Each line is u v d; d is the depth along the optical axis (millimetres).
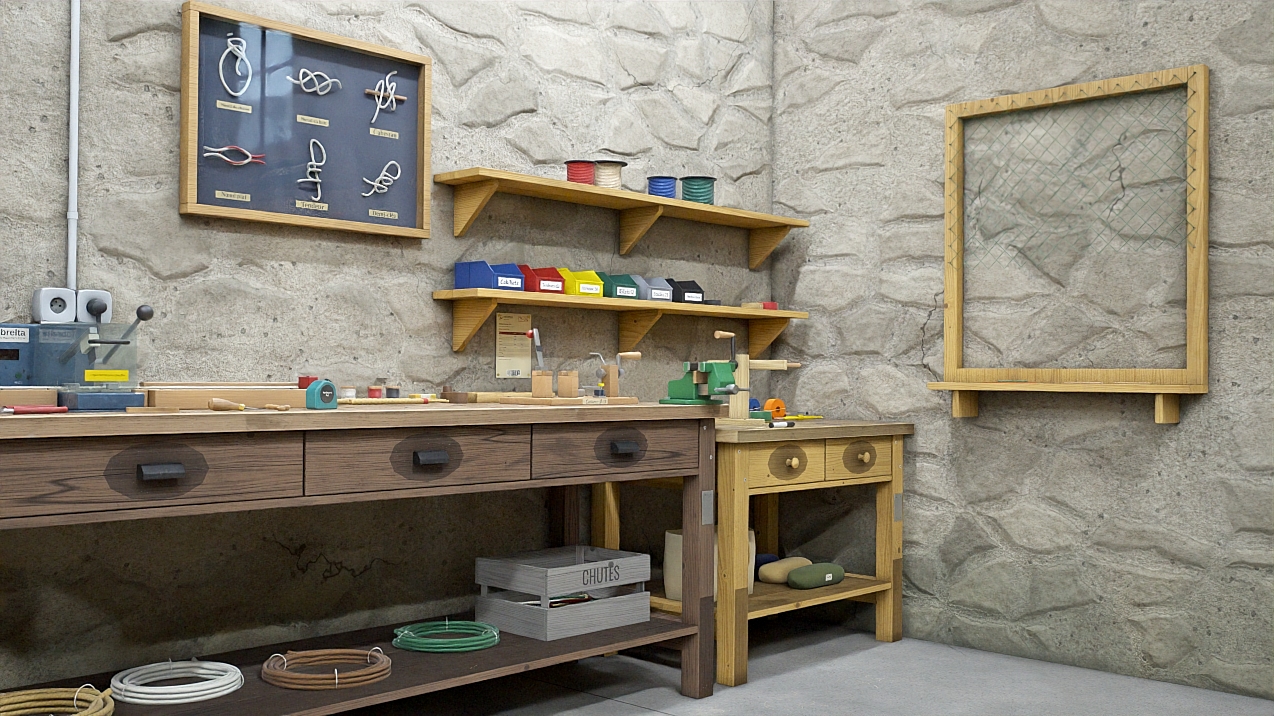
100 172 3072
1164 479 3958
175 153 3213
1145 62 4021
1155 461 3979
